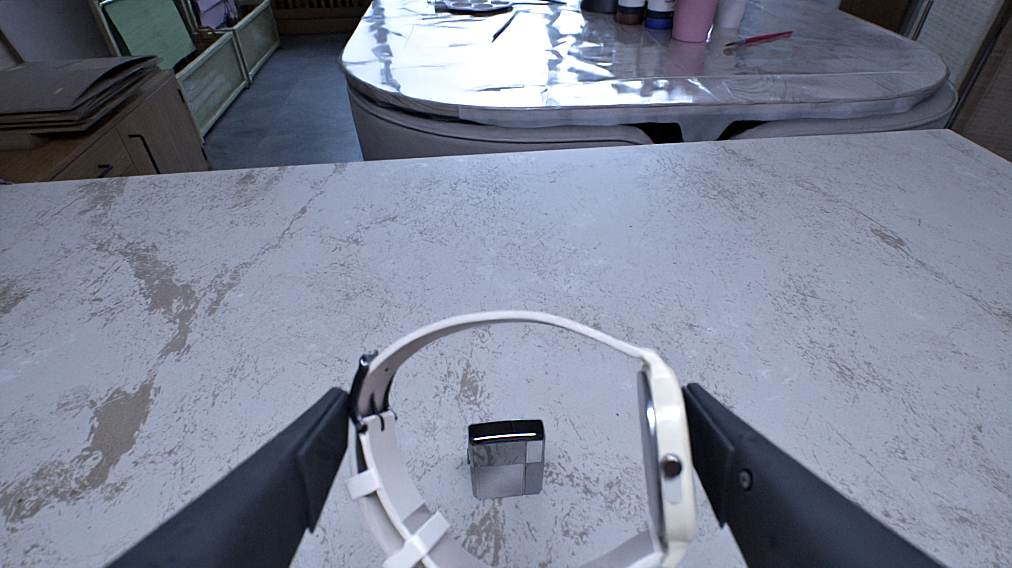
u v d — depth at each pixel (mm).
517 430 250
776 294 411
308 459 97
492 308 399
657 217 499
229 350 365
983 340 371
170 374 348
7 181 1226
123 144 1590
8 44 1651
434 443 308
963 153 608
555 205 516
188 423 318
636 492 284
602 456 301
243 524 77
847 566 65
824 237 473
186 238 473
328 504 278
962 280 425
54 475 290
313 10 3690
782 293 412
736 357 360
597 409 326
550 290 416
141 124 1690
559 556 258
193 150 2019
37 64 1587
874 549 67
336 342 371
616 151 610
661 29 992
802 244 464
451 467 295
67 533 265
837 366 353
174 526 73
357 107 819
